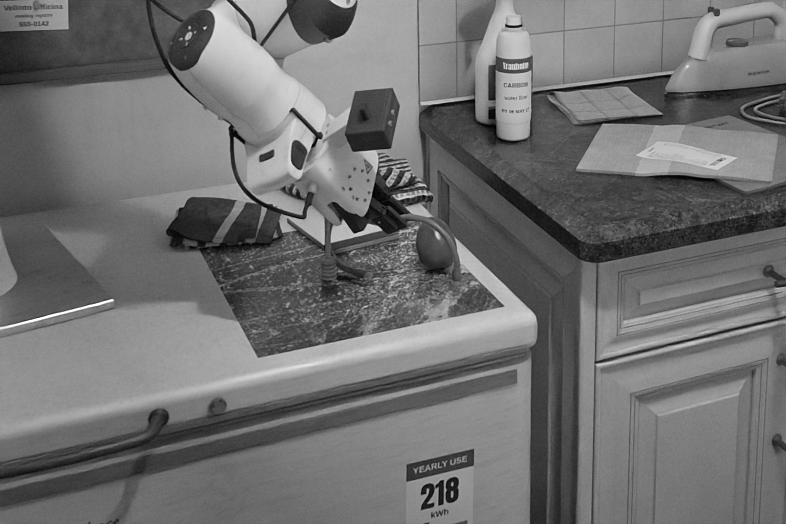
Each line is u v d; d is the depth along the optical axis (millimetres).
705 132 1963
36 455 1267
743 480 1859
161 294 1542
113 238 1704
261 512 1400
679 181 1784
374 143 1415
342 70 2037
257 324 1469
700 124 2027
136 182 1922
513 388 1520
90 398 1304
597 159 1854
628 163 1838
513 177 1807
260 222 1742
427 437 1479
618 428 1719
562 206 1689
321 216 1770
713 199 1719
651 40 2289
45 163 1855
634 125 2005
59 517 1295
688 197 1724
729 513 1847
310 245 1692
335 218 1485
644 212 1668
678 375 1746
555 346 1752
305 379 1385
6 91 1808
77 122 1863
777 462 1874
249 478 1384
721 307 1757
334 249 1660
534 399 1820
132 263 1628
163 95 1913
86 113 1866
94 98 1867
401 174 1835
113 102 1881
